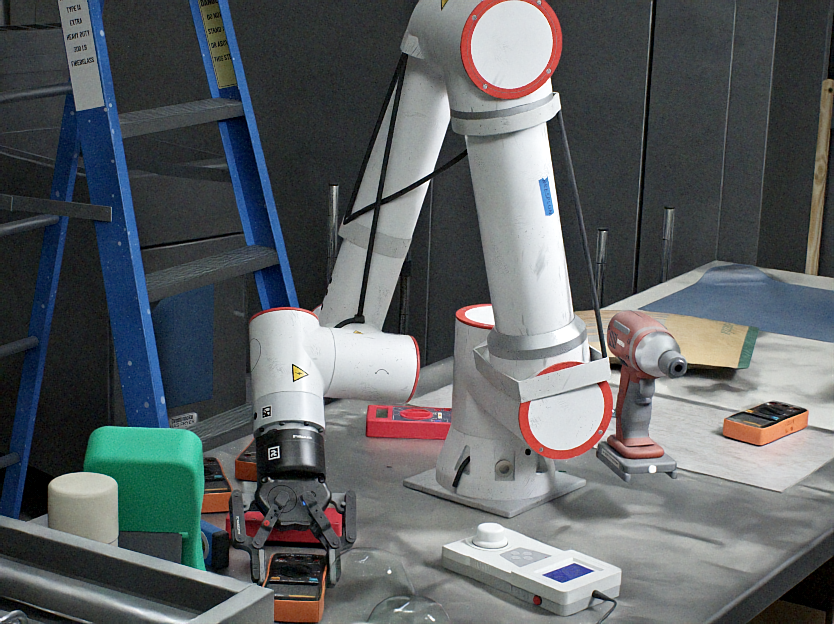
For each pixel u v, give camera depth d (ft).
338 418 8.755
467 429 7.748
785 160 14.728
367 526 7.463
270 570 6.767
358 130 16.392
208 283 12.216
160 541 6.350
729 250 14.699
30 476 16.632
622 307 11.258
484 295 16.006
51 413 15.089
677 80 14.668
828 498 7.971
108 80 11.576
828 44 15.050
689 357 9.827
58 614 5.660
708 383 9.807
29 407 14.422
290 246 17.036
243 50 16.908
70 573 5.586
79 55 11.592
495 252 7.112
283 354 7.008
